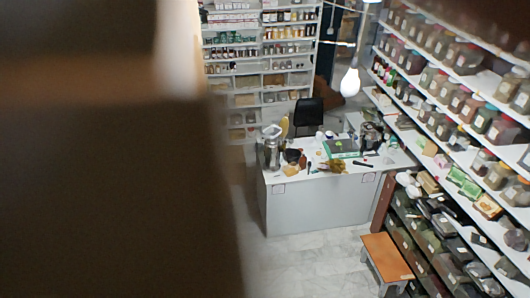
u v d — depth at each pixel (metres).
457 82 2.891
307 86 5.203
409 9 0.177
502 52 0.128
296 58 5.195
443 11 0.154
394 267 3.571
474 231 2.998
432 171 3.233
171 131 0.205
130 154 0.187
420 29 0.169
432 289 3.278
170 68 0.275
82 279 0.132
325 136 4.243
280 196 3.749
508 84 0.127
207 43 4.531
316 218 4.123
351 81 2.287
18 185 0.168
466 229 3.011
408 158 3.929
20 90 0.235
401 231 3.702
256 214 0.155
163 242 0.143
